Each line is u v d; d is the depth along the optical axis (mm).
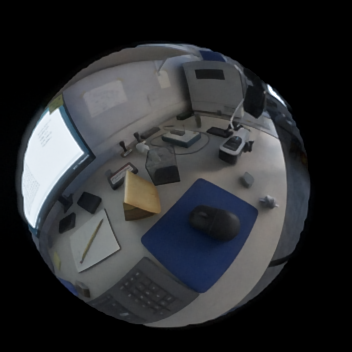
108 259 202
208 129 451
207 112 668
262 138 354
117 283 143
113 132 471
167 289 132
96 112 350
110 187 364
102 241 230
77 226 285
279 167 236
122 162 449
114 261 197
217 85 419
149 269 162
